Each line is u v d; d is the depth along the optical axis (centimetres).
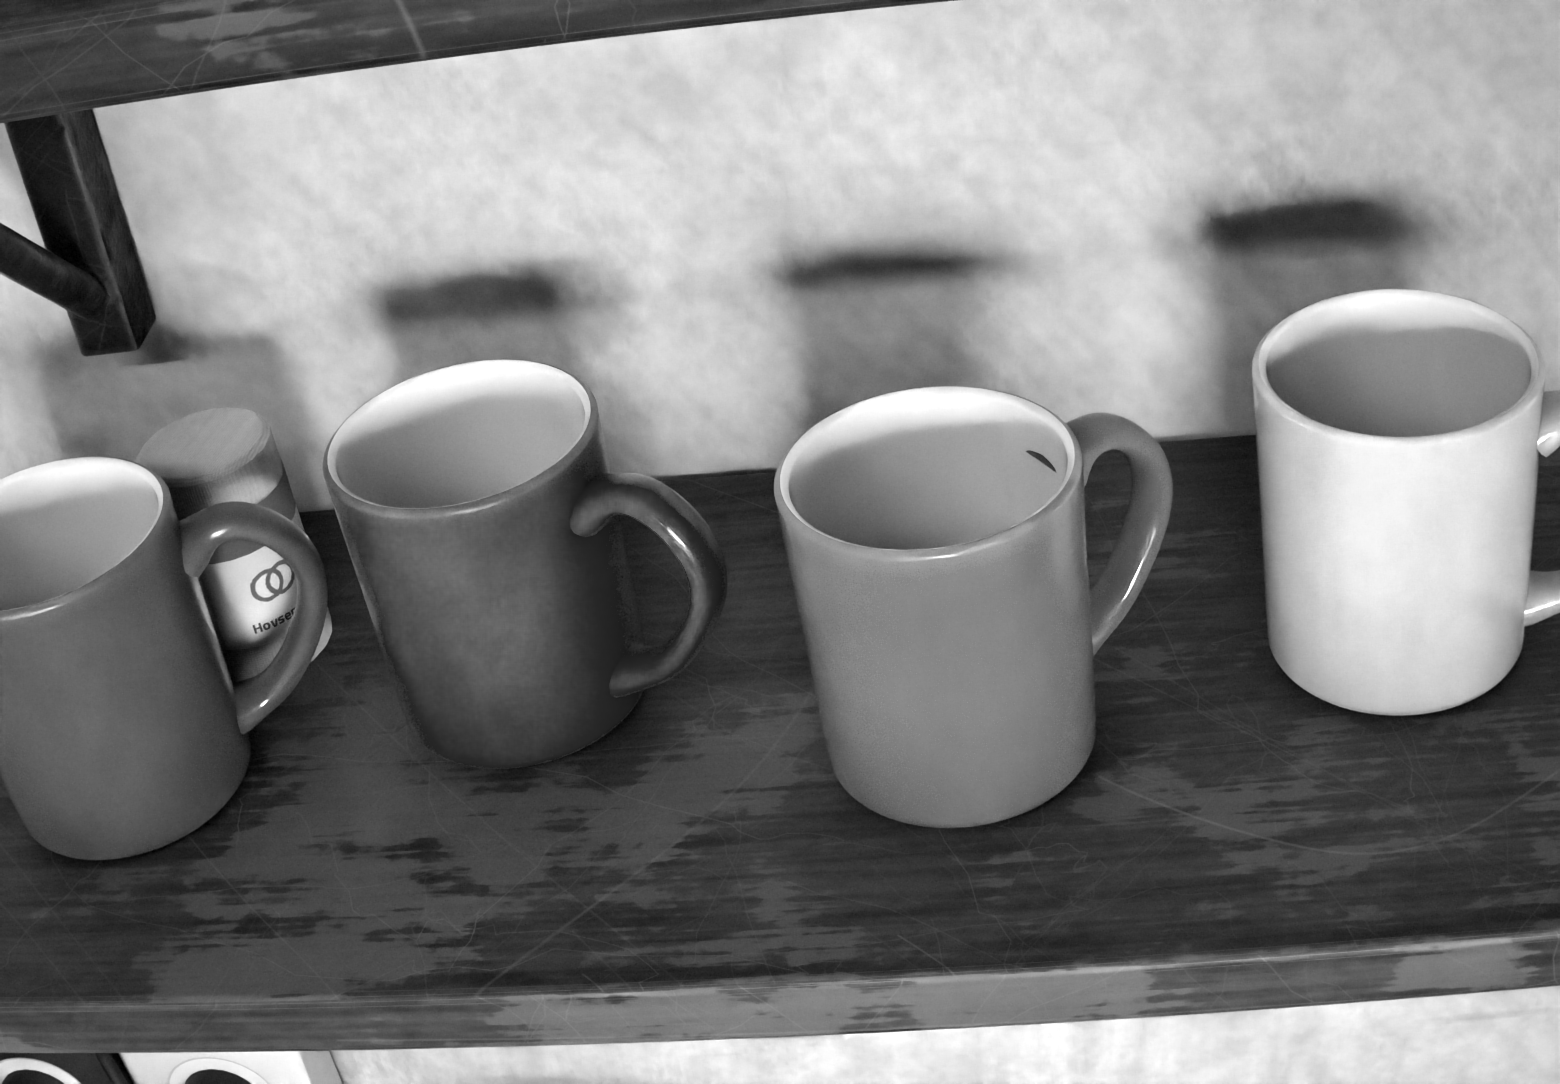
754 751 65.9
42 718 62.3
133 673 62.6
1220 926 57.4
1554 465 71.1
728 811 63.9
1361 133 68.6
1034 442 61.2
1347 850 58.8
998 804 61.0
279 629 71.0
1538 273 70.9
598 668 65.7
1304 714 63.4
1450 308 62.1
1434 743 61.6
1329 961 56.3
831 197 71.6
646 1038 59.9
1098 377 74.7
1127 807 61.5
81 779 63.7
